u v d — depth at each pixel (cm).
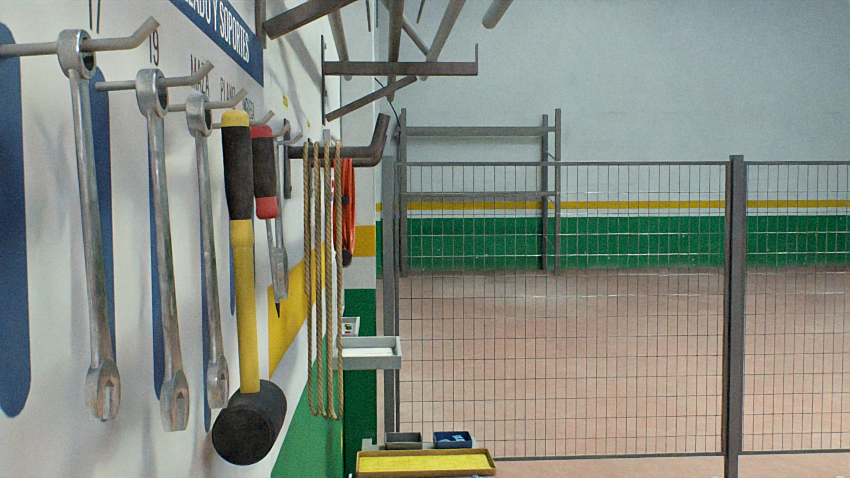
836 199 1467.3
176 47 61.2
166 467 57.3
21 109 34.5
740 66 1442.0
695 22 1432.3
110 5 46.1
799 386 563.6
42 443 36.3
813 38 1447.2
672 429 462.8
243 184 68.8
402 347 715.0
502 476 387.3
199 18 69.2
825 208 1467.0
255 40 100.9
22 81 34.6
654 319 865.8
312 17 111.8
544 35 1417.2
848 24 1449.6
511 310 938.2
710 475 387.2
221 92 78.7
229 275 82.1
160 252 43.7
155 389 54.7
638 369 620.7
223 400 57.1
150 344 53.6
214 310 55.5
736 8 1435.4
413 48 1404.6
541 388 561.8
